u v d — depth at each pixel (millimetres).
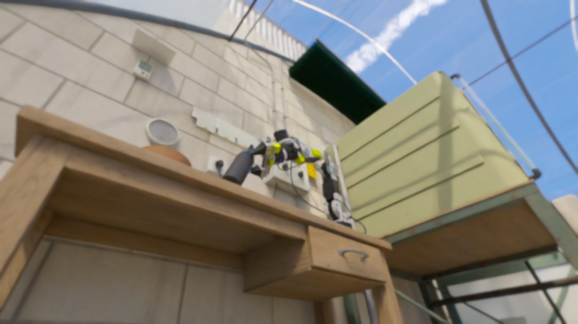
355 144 1673
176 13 1586
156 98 1229
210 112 1433
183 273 916
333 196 1172
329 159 1282
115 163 534
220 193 668
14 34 944
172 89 1328
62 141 493
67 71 1003
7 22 947
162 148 794
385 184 1400
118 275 787
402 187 1316
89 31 1164
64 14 1123
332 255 825
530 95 3766
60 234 702
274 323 1053
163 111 1218
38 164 447
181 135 1217
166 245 871
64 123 480
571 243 805
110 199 667
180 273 909
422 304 1926
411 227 1203
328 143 2231
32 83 899
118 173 528
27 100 861
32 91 886
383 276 960
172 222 787
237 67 1861
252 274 956
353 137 1721
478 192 1048
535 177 999
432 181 1200
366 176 1510
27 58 930
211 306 922
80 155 498
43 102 890
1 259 365
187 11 1617
